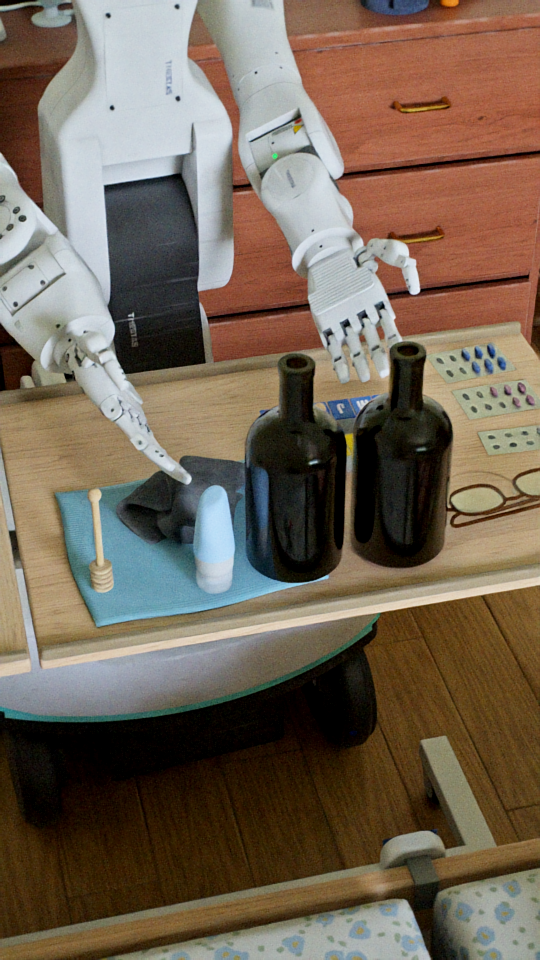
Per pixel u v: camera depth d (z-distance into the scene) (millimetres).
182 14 1625
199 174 1747
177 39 1643
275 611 1371
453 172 2520
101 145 1701
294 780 2223
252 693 2053
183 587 1405
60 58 2243
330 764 2247
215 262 1826
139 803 2191
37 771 2040
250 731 2174
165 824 2160
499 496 1514
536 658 2420
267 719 2171
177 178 1813
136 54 1639
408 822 2161
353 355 1574
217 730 2151
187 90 1689
